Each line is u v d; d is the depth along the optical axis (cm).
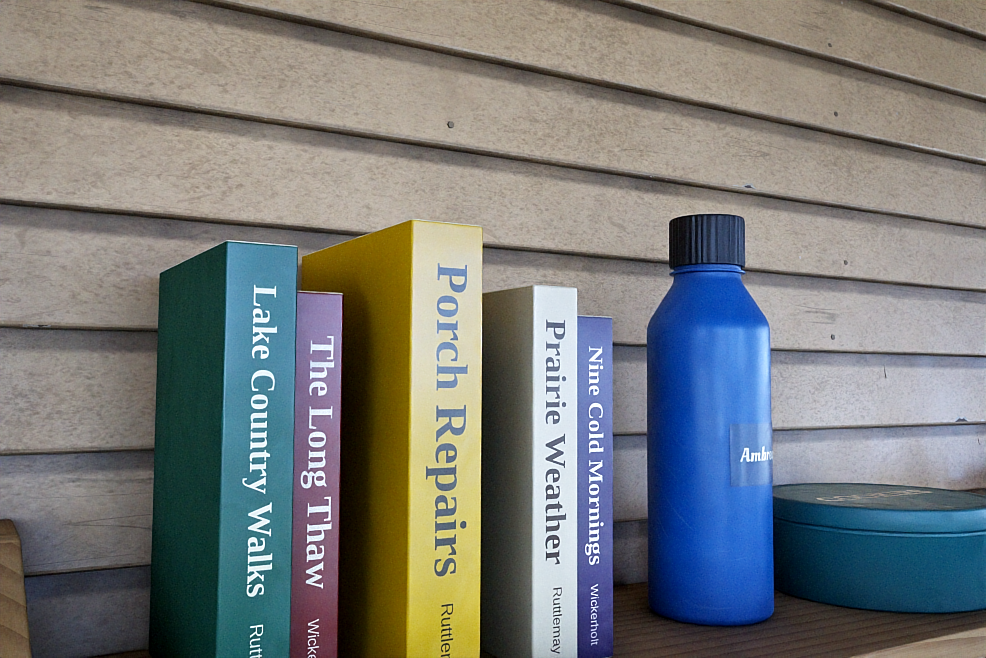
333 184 62.3
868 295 90.3
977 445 97.8
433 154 66.8
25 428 51.9
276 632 42.0
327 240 62.3
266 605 41.9
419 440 44.2
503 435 53.0
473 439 45.7
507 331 53.0
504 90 70.0
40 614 52.3
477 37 68.4
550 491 50.7
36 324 52.5
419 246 44.8
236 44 59.7
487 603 53.8
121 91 55.4
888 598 63.8
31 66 53.1
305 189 61.2
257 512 41.9
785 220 84.8
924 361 94.4
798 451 84.0
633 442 74.7
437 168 66.7
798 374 84.6
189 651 44.8
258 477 42.0
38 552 51.9
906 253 93.1
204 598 42.7
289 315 43.1
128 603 54.6
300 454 44.2
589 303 72.7
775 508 70.2
